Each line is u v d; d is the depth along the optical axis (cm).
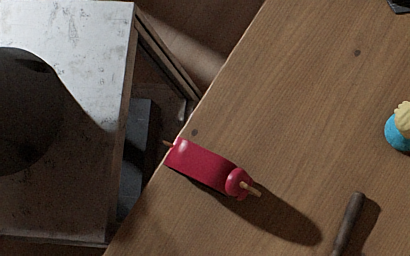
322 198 104.2
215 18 202.5
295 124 105.8
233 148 105.3
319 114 106.1
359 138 105.6
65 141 123.8
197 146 95.5
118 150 126.2
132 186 169.5
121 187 169.5
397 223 103.7
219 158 95.3
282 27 108.2
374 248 103.1
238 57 107.4
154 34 142.6
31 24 127.2
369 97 106.5
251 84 106.8
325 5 108.7
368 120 106.0
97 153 123.5
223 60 200.5
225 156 105.1
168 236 103.2
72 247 192.2
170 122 182.3
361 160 105.1
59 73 125.8
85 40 126.7
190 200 104.0
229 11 202.8
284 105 106.3
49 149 123.6
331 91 106.6
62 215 121.8
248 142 105.4
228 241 103.1
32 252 191.9
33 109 116.9
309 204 104.0
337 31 108.1
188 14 202.6
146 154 171.8
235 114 106.0
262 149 105.2
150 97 183.3
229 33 201.8
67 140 123.9
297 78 106.9
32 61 122.2
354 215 101.6
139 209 103.8
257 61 107.3
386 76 107.0
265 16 108.4
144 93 183.4
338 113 106.1
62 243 178.4
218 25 202.1
